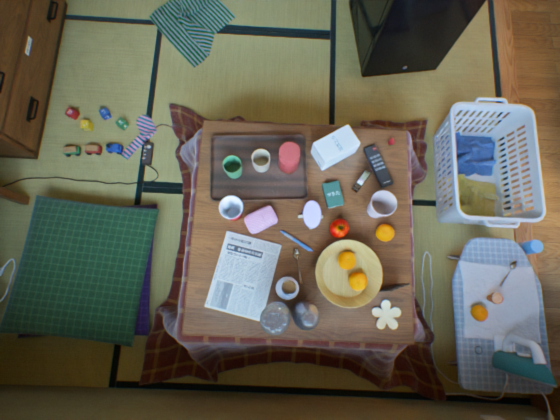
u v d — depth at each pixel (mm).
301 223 1296
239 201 1205
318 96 1842
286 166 1255
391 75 1878
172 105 1785
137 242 1531
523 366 1243
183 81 1841
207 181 1322
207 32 1890
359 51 1845
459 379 1377
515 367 1270
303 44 1905
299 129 1375
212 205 1302
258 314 1218
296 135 1352
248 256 1259
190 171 1698
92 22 1901
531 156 1557
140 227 1547
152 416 1206
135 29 1899
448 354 1587
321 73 1871
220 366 1527
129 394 1441
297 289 1064
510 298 1441
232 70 1862
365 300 1194
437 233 1703
